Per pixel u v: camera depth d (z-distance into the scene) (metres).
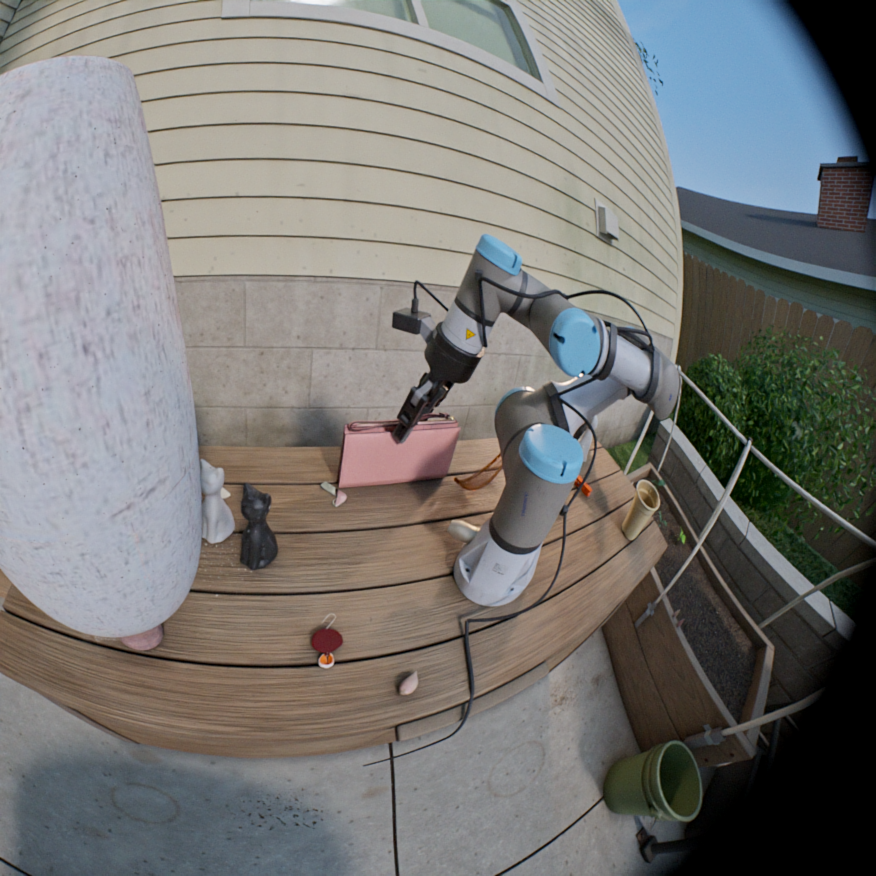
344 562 0.447
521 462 0.321
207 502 0.467
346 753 0.448
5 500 0.142
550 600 0.303
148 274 0.174
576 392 0.361
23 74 0.095
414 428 0.555
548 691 0.374
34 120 0.108
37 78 0.100
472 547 0.385
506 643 0.271
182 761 0.423
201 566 0.443
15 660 0.243
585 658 0.392
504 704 0.431
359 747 0.415
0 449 0.135
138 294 0.168
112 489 0.168
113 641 0.319
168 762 0.411
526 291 0.356
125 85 0.143
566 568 0.342
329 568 0.440
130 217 0.158
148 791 0.284
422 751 0.388
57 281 0.134
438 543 0.459
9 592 0.341
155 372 0.183
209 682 0.286
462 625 0.323
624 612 0.373
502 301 0.378
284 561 0.453
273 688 0.281
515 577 0.327
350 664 0.304
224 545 0.478
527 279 0.358
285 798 0.307
